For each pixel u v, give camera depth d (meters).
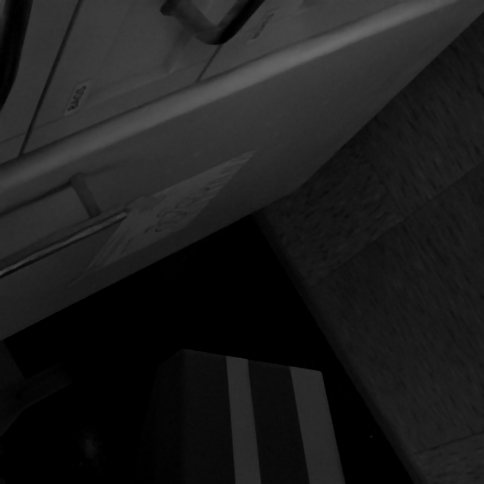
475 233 1.174
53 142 0.646
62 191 0.709
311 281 1.516
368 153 1.276
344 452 1.656
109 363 2.421
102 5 0.487
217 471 0.073
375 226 1.329
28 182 0.643
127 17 0.540
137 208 0.895
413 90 1.158
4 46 0.367
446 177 1.175
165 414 0.080
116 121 0.670
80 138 0.655
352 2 0.724
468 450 1.366
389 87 1.046
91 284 1.127
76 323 2.497
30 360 3.005
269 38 0.694
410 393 1.425
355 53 0.823
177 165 0.836
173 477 0.072
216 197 1.071
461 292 1.240
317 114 0.967
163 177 0.847
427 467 1.469
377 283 1.379
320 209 1.417
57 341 2.694
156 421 0.080
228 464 0.074
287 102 0.850
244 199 1.184
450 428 1.380
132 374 2.322
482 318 1.228
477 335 1.250
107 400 2.557
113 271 1.131
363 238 1.362
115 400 2.505
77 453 3.025
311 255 1.486
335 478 0.076
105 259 1.035
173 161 0.815
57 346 2.713
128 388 2.386
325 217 1.415
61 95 0.569
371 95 1.031
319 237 1.449
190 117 0.722
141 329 2.156
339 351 1.530
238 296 1.728
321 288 1.502
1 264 0.644
